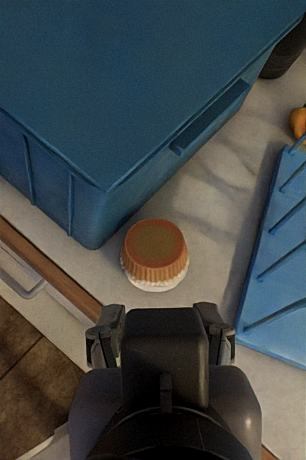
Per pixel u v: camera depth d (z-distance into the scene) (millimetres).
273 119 545
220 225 465
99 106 305
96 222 358
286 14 390
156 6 360
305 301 300
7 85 297
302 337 410
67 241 423
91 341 187
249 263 452
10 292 1036
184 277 431
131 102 312
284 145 531
